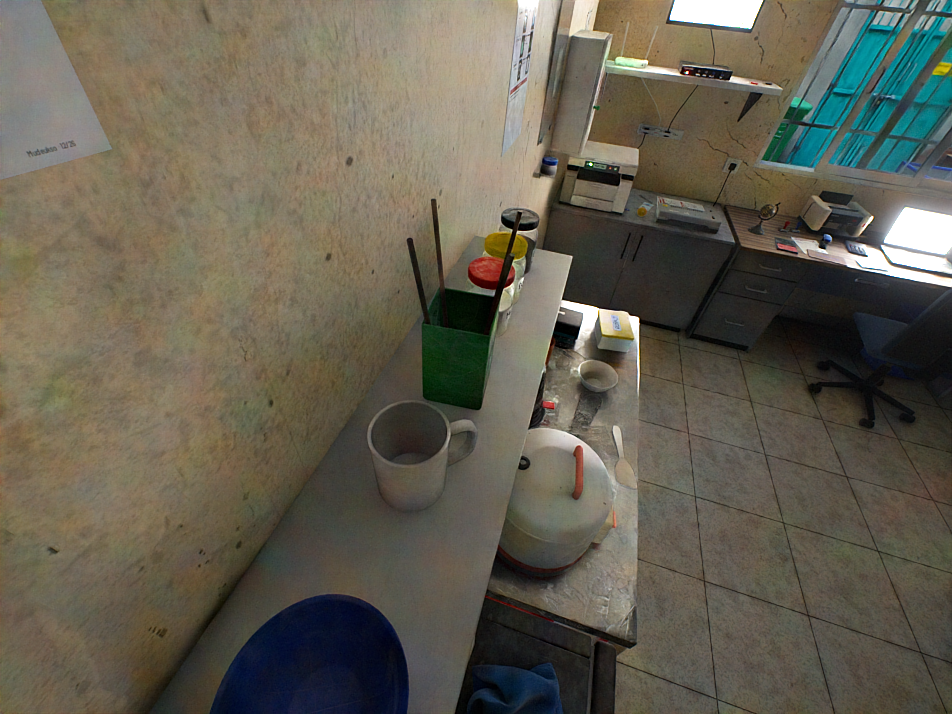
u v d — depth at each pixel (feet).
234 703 0.925
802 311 10.256
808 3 6.947
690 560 5.776
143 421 0.801
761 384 8.556
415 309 2.176
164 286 0.771
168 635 1.019
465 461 1.580
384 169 1.466
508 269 1.250
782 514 6.404
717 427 7.608
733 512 6.367
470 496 1.476
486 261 2.001
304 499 1.422
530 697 2.264
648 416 7.681
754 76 7.737
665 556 5.791
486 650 2.552
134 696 0.962
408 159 1.633
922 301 9.171
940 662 5.083
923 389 8.818
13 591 0.656
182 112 0.720
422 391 1.827
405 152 1.591
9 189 0.530
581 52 5.219
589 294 9.461
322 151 1.112
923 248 7.889
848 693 4.782
